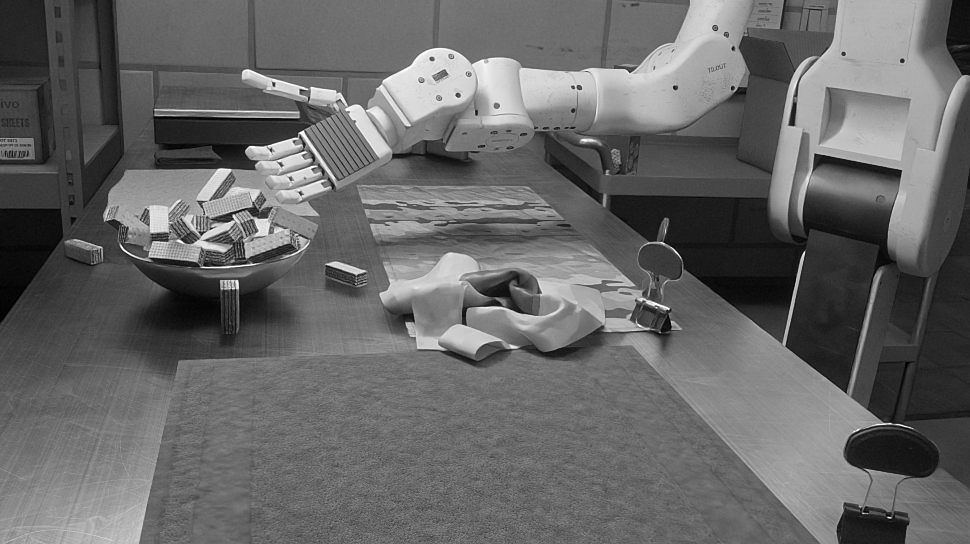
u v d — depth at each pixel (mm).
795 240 1321
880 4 1099
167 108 1586
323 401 734
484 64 1116
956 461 2575
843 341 1234
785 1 2148
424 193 1430
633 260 1169
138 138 1699
